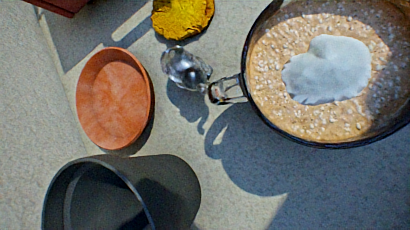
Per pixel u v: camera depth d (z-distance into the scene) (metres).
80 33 0.300
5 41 0.295
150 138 0.252
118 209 0.223
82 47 0.298
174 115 0.238
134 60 0.233
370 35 0.101
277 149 0.194
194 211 0.200
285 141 0.191
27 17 0.343
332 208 0.176
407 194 0.157
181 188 0.184
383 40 0.099
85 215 0.196
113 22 0.273
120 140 0.257
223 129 0.214
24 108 0.273
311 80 0.104
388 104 0.099
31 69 0.306
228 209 0.213
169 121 0.240
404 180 0.158
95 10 0.287
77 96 0.273
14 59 0.293
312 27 0.111
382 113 0.100
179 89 0.234
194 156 0.228
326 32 0.108
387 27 0.098
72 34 0.307
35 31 0.342
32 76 0.302
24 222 0.221
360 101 0.103
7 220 0.212
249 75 0.124
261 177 0.200
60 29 0.317
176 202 0.166
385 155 0.162
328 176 0.177
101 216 0.208
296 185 0.187
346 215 0.172
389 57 0.098
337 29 0.106
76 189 0.185
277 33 0.118
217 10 0.215
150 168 0.172
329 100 0.107
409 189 0.157
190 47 0.228
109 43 0.277
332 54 0.098
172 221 0.152
